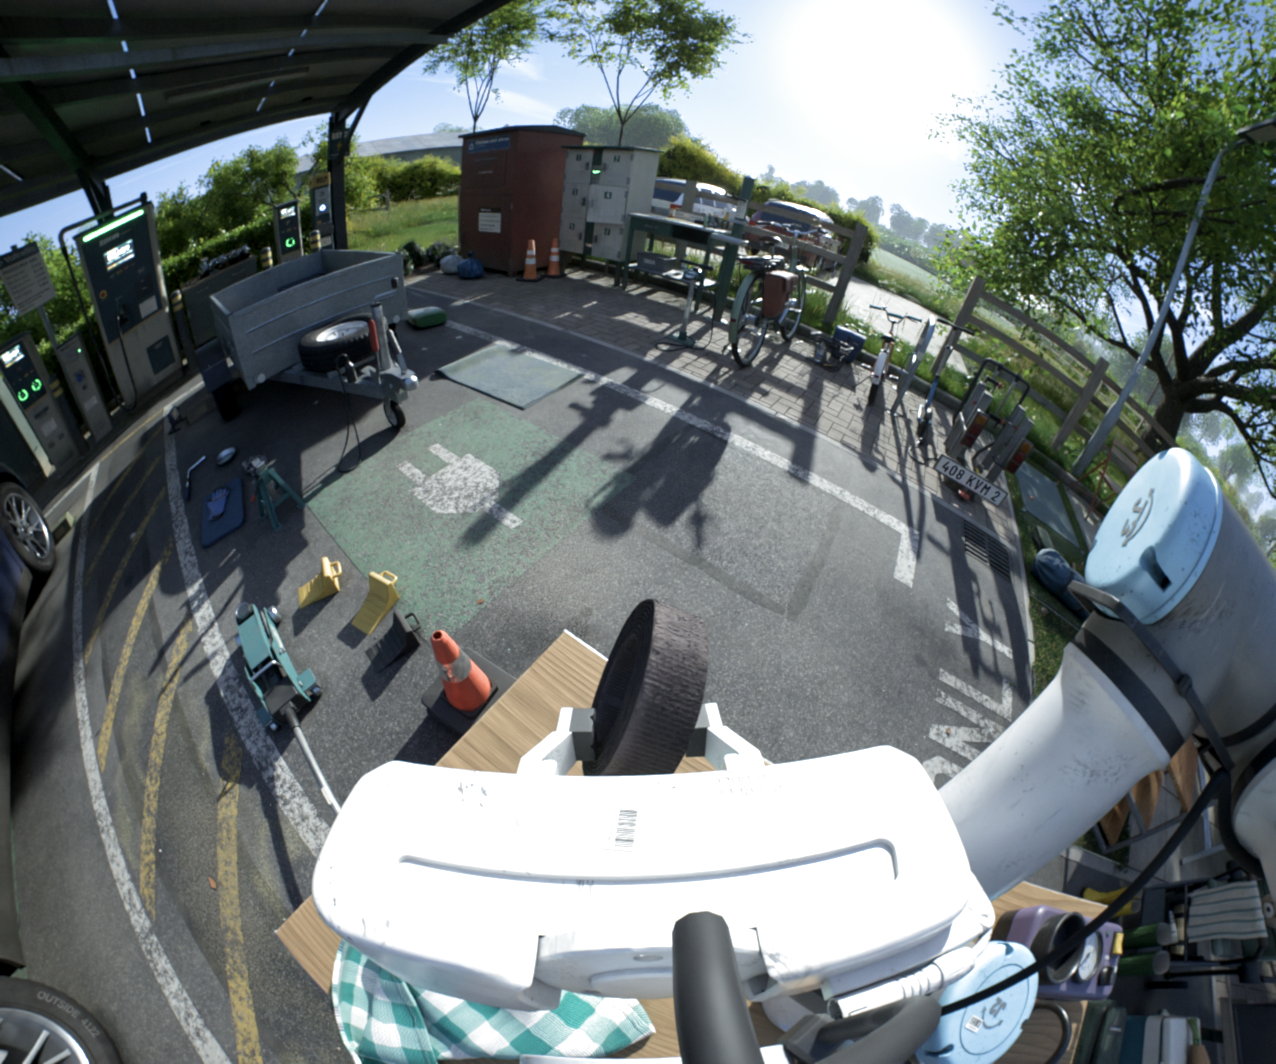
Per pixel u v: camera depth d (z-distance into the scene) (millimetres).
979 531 2060
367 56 1240
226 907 391
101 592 759
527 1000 61
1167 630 65
